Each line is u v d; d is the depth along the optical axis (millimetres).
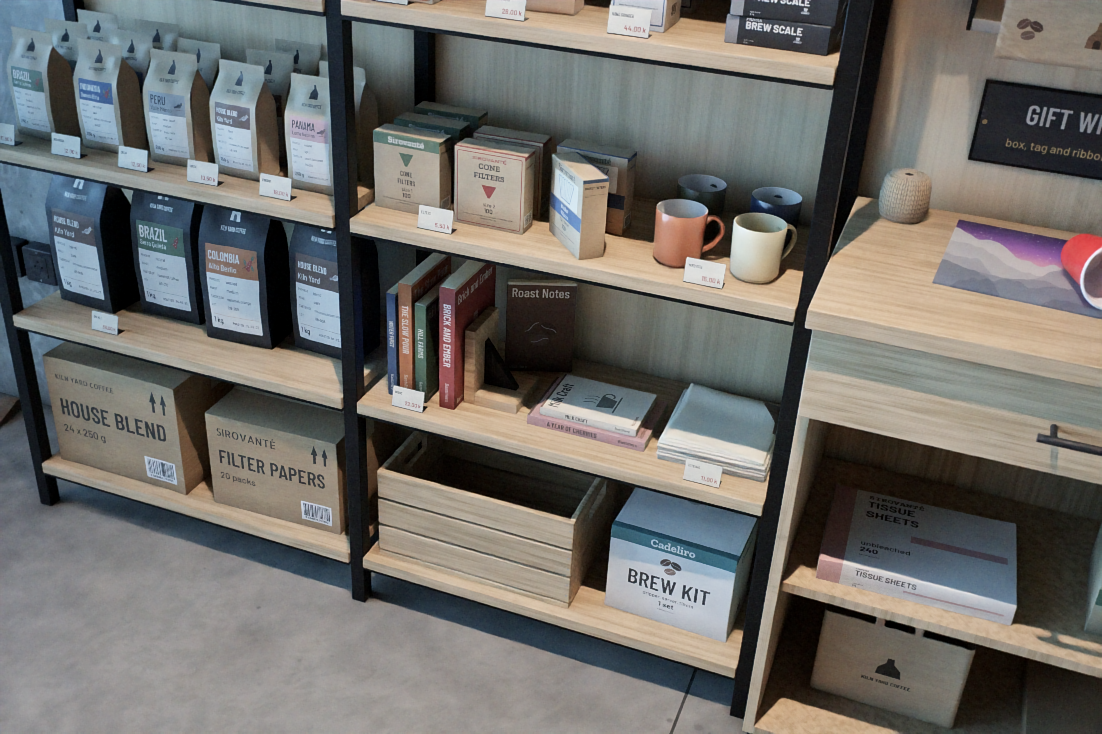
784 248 1924
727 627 2149
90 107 2165
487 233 1952
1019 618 1808
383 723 2117
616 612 2225
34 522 2574
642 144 2088
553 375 2273
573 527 2134
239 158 2093
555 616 2213
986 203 1918
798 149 1990
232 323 2301
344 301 2067
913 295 1628
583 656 2288
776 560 1826
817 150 1979
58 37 2253
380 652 2273
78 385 2455
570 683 2224
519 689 2204
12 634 2272
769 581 1849
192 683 2181
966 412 1582
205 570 2460
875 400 1623
